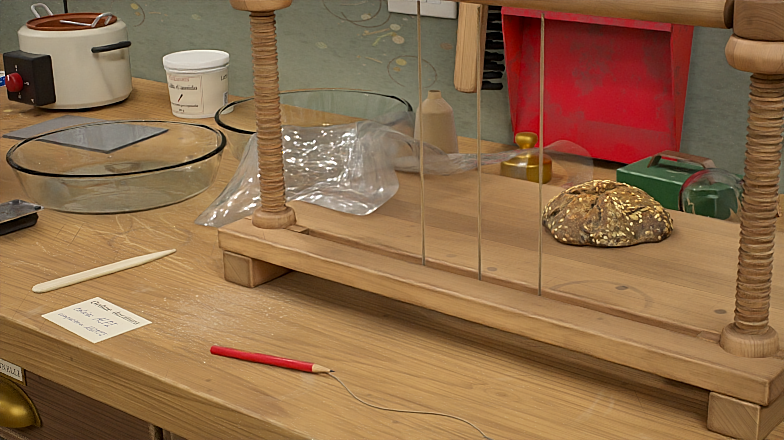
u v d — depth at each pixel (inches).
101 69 74.67
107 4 84.52
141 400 41.66
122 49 75.87
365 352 42.02
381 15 69.54
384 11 69.32
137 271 49.77
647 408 37.73
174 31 80.91
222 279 48.70
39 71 73.22
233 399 39.01
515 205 49.58
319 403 38.60
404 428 36.95
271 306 46.01
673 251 44.26
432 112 60.22
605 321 38.65
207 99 72.69
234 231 47.51
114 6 84.10
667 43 57.98
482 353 41.71
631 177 55.40
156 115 74.06
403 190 51.81
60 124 71.97
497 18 63.05
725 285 41.15
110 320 45.10
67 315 45.64
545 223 46.24
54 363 44.51
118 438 46.20
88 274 49.20
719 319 38.57
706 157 59.18
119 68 75.74
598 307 40.13
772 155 34.46
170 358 41.98
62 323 44.96
